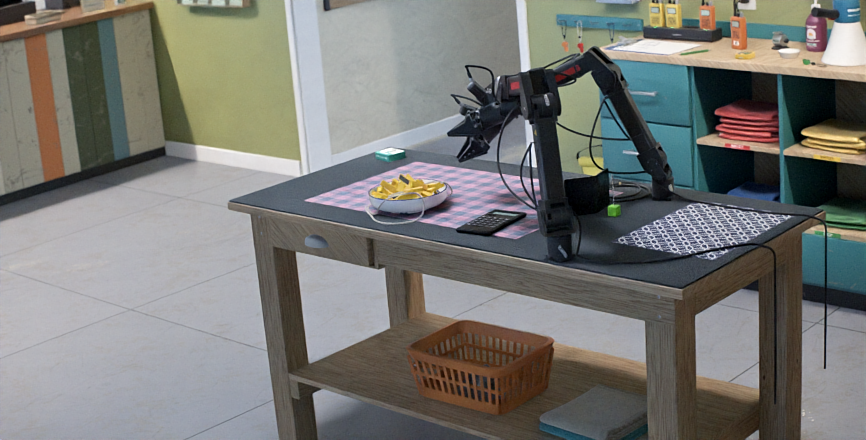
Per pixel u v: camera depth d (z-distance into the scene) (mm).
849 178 5526
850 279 5137
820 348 4916
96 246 6886
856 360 4782
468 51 8541
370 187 4364
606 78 3905
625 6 6081
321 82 7712
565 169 6548
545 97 3533
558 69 3961
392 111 8148
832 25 5426
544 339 4152
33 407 5022
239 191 7632
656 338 3434
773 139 5304
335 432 4637
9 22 8007
